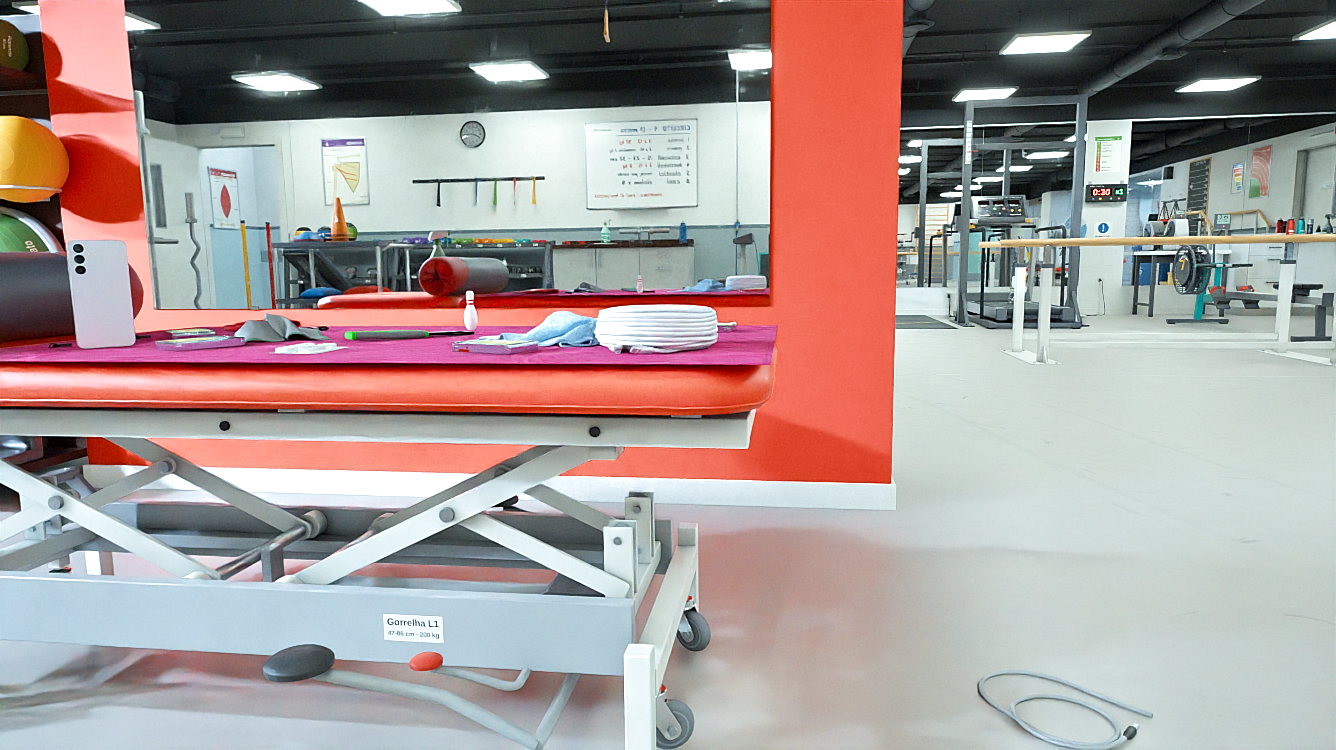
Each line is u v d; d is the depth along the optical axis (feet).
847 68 7.544
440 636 4.025
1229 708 4.428
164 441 9.063
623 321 3.734
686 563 5.050
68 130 8.728
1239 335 20.333
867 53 7.502
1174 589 6.012
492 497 4.158
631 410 3.413
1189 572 6.331
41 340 5.145
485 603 3.969
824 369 7.938
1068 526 7.446
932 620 5.546
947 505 8.126
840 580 6.259
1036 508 7.992
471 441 3.780
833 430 8.004
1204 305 33.928
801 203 7.762
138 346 4.411
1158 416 12.494
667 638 4.065
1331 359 18.226
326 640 4.119
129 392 3.721
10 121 8.147
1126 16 24.880
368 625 4.075
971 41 27.473
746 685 4.728
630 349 3.655
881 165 7.614
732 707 4.497
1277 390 14.735
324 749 4.159
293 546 5.403
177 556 4.463
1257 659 4.959
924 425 12.049
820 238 7.780
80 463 10.388
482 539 5.330
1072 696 4.566
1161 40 25.048
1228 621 5.477
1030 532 7.297
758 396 3.454
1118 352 20.889
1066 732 4.222
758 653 5.111
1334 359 18.126
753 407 3.481
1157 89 33.314
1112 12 24.451
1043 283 18.744
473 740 4.218
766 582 6.239
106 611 4.280
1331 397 13.946
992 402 13.895
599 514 4.931
